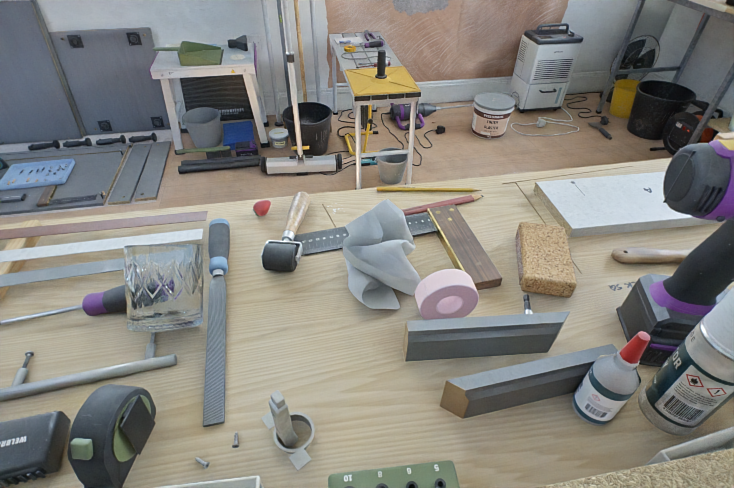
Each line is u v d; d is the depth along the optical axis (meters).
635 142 2.603
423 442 0.409
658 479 0.220
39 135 2.514
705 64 2.705
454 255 0.578
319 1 2.461
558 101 2.866
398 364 0.471
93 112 2.533
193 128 2.385
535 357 0.480
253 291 0.548
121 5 2.301
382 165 2.168
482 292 0.551
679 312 0.435
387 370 0.466
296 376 0.459
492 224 0.653
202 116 2.533
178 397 0.440
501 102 2.533
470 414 0.423
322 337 0.497
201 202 2.113
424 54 2.773
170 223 0.616
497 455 0.401
